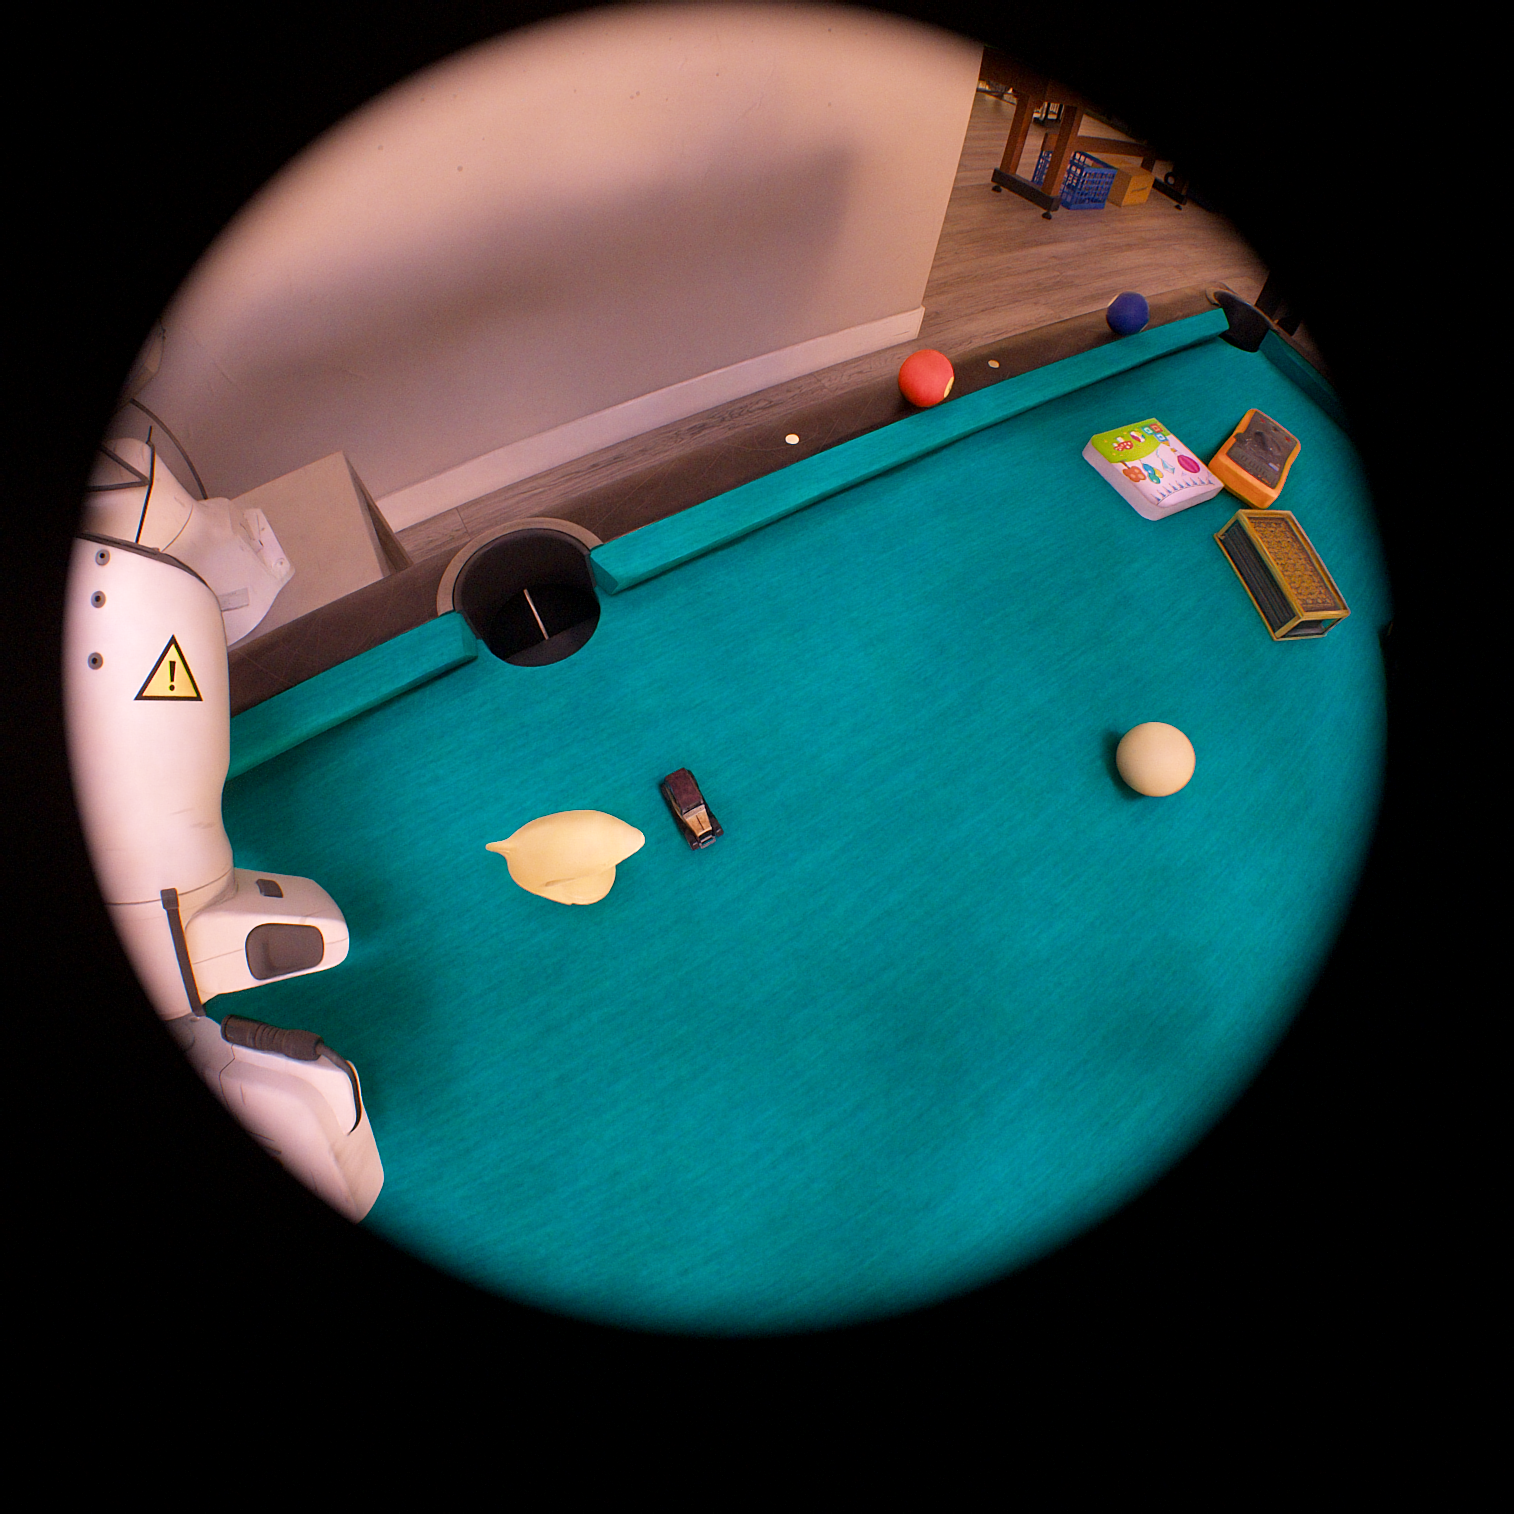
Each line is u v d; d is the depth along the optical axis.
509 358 1.351
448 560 0.485
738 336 1.663
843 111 1.259
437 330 1.206
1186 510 0.597
